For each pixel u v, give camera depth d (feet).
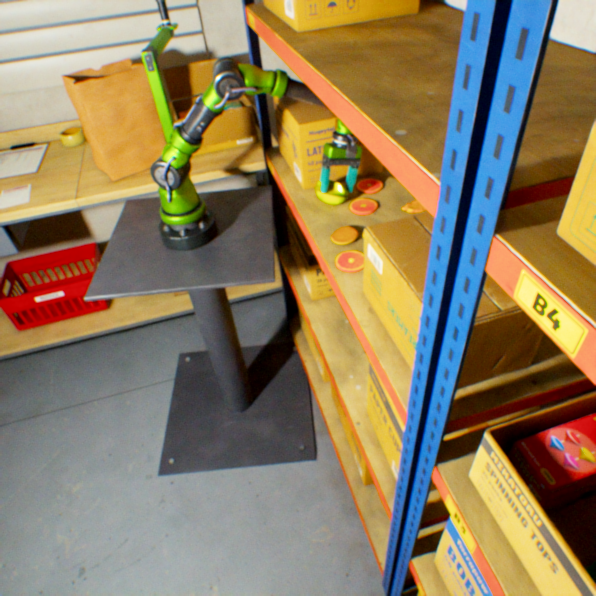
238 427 6.147
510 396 2.571
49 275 7.512
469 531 2.075
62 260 7.400
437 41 2.898
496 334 2.371
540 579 1.836
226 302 5.097
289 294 6.897
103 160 5.762
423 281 2.487
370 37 3.094
